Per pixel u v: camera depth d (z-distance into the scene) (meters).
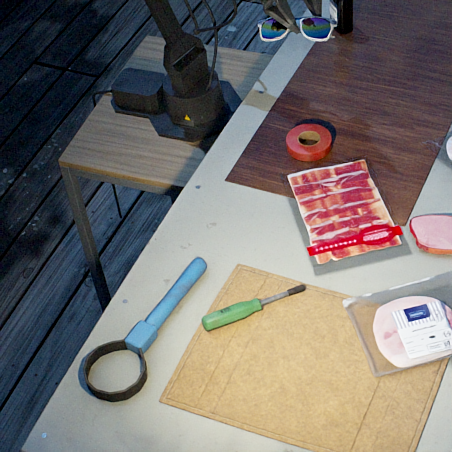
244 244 1.756
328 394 1.545
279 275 1.708
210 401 1.523
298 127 1.942
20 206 2.972
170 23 2.082
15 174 3.069
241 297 1.670
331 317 1.651
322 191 1.849
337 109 2.013
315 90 2.052
